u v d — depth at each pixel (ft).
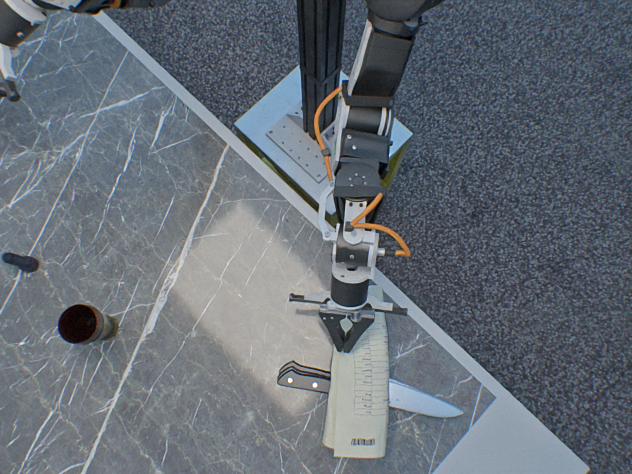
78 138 3.161
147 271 2.973
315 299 2.506
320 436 2.774
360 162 2.353
